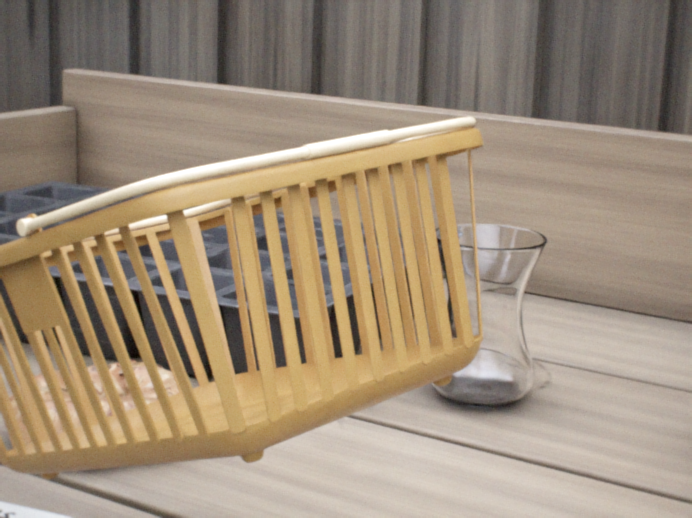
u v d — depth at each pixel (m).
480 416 0.666
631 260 0.857
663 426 0.661
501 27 0.995
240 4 1.126
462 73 1.024
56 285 0.742
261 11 1.112
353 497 0.565
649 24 0.933
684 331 0.827
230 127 1.009
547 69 0.990
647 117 0.946
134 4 1.186
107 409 0.583
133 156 1.067
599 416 0.672
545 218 0.884
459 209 0.917
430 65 1.042
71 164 1.093
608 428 0.656
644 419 0.670
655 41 0.932
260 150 0.998
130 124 1.062
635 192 0.847
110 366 0.644
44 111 1.059
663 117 0.948
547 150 0.873
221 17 1.136
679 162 0.828
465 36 1.017
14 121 1.030
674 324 0.842
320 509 0.552
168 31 1.169
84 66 1.230
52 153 1.072
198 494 0.562
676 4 0.930
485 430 0.647
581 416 0.671
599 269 0.870
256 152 1.000
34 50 1.255
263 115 0.990
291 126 0.979
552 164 0.873
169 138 1.043
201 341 0.698
